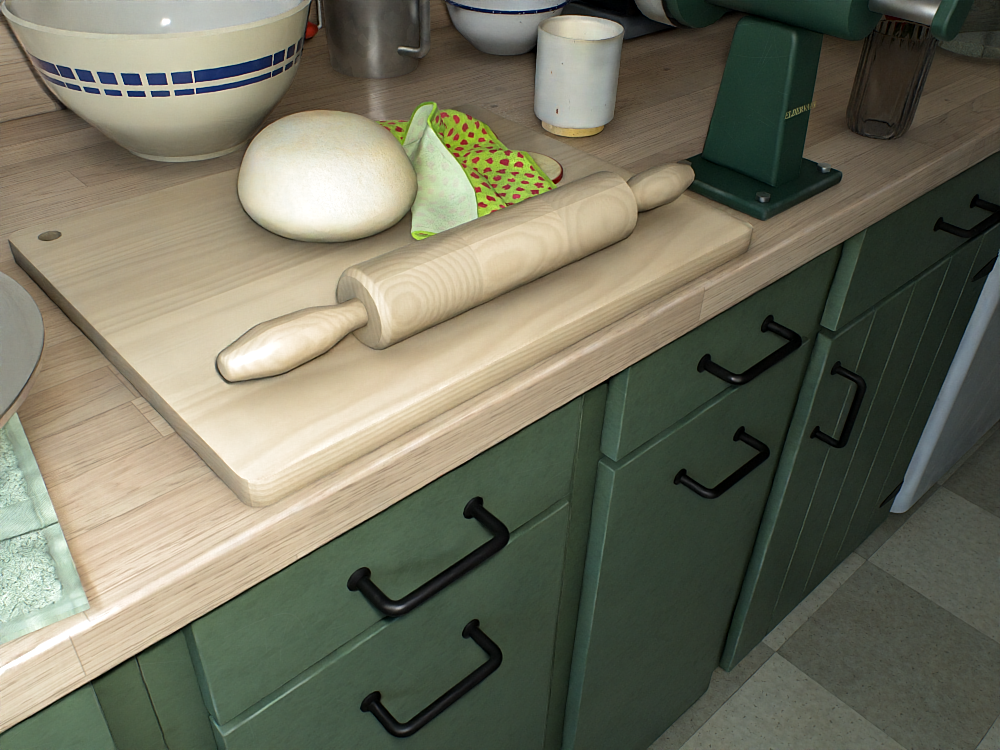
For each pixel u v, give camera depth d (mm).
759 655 1476
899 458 1438
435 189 684
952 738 1367
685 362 736
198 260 608
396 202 627
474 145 769
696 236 663
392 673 642
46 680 390
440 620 655
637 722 1116
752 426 912
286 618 527
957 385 1511
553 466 664
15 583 402
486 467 601
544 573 738
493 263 546
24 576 405
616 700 1019
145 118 713
